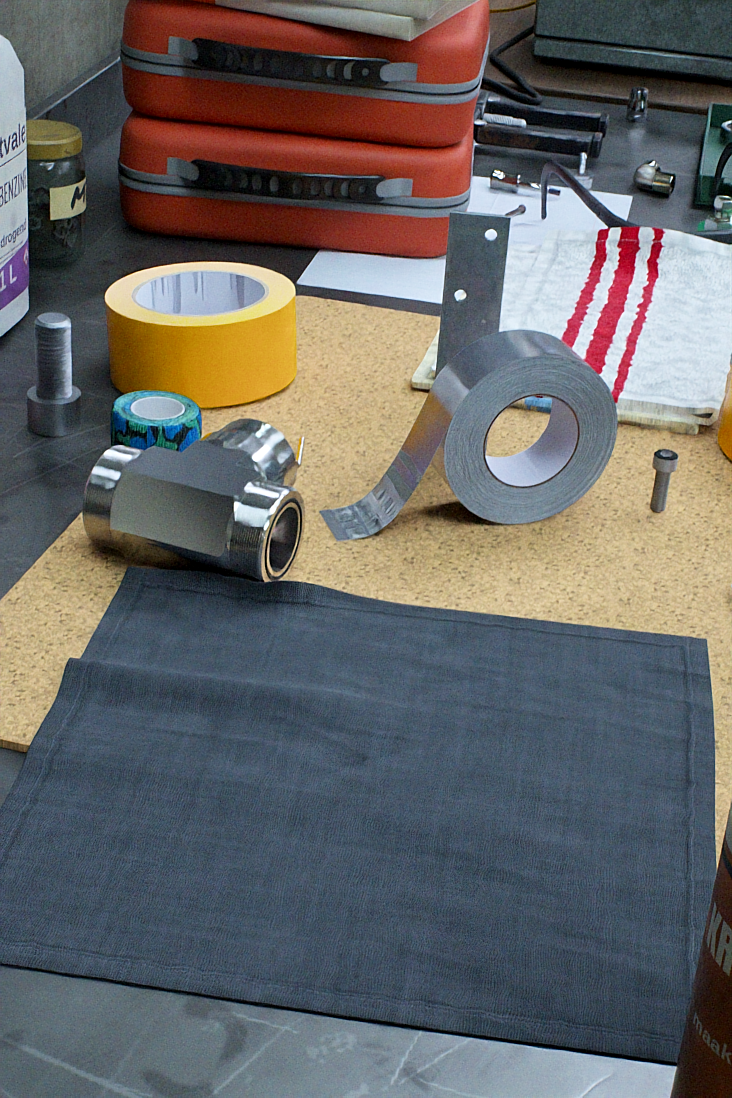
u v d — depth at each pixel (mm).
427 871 698
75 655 811
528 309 1180
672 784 751
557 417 955
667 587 900
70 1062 600
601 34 1813
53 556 888
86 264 1258
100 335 1148
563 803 735
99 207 1367
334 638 836
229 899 676
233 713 774
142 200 1299
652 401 1061
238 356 1040
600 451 942
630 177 1523
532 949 662
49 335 991
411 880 693
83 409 1049
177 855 697
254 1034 617
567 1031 626
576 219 1413
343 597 863
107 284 1227
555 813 729
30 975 635
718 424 1078
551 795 739
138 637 825
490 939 666
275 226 1299
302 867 695
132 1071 598
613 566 916
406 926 669
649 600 888
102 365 1106
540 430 1054
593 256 1276
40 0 1445
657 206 1457
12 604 846
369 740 766
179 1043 611
